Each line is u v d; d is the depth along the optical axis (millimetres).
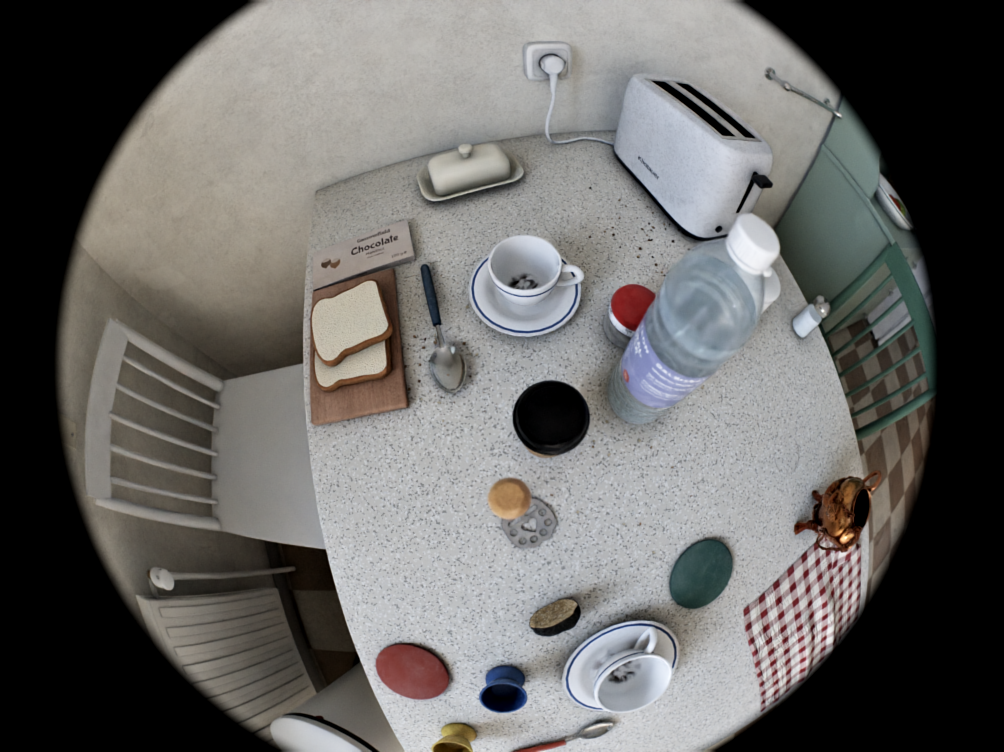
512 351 451
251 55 279
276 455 713
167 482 618
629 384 340
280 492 681
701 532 352
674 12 328
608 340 449
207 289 713
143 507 419
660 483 380
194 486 732
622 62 464
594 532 367
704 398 413
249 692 420
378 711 513
